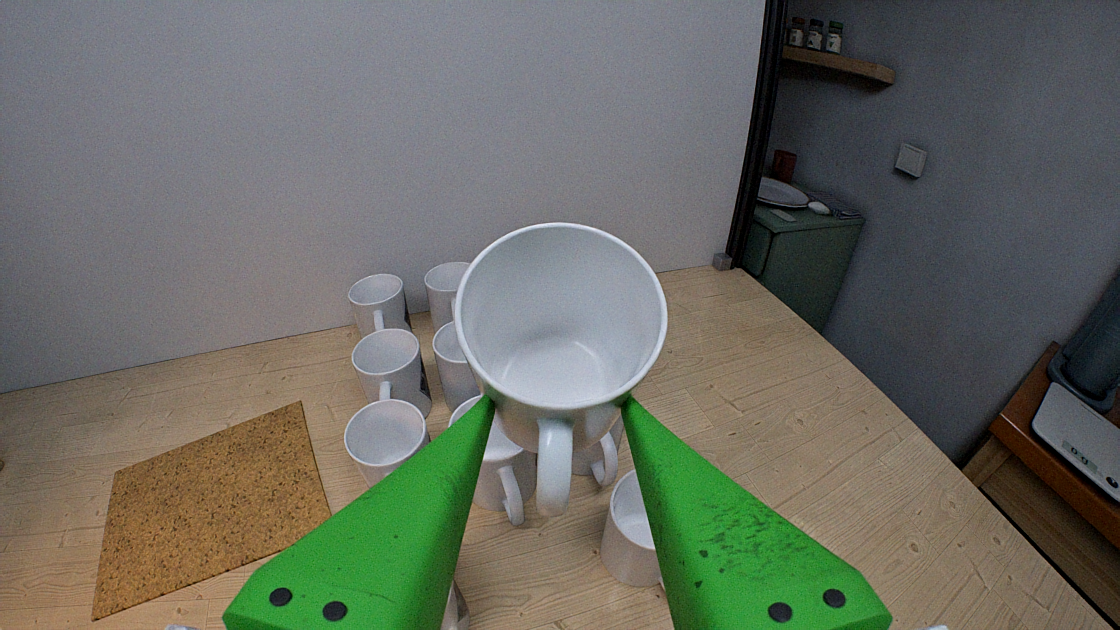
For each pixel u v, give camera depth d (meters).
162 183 0.406
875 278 1.049
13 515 0.257
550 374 0.240
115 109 0.325
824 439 0.472
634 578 0.322
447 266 0.625
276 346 0.592
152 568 0.269
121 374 0.495
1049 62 0.446
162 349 0.525
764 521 0.082
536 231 0.180
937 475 0.400
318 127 0.466
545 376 0.239
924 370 0.915
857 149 1.007
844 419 0.497
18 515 0.260
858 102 0.952
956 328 0.805
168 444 0.406
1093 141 0.414
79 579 0.234
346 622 0.053
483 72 0.505
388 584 0.064
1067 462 0.317
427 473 0.105
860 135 0.983
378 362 0.499
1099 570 0.264
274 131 0.444
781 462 0.448
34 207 0.322
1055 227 0.523
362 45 0.429
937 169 0.778
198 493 0.356
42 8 0.221
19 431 0.354
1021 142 0.553
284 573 0.060
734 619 0.056
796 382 0.562
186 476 0.370
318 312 0.613
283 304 0.581
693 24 0.546
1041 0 0.416
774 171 1.201
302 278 0.572
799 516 0.385
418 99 0.497
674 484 0.102
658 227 0.748
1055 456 0.329
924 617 0.261
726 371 0.583
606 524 0.328
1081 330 0.437
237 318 0.560
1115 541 0.239
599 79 0.561
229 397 0.492
